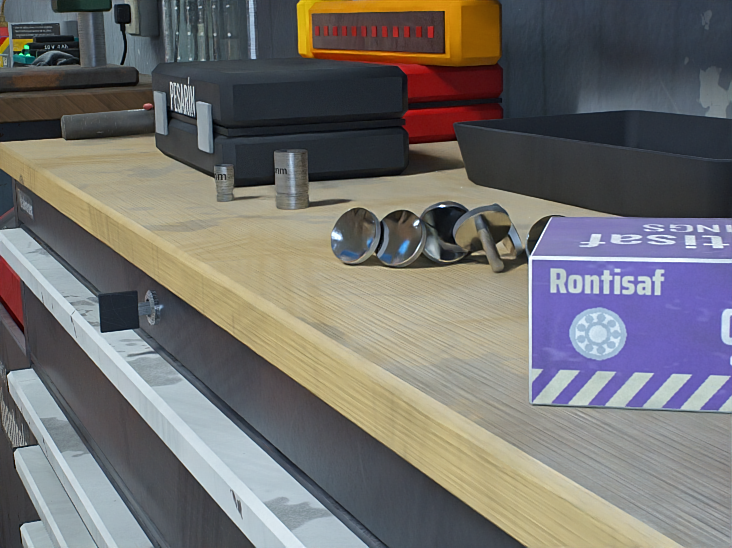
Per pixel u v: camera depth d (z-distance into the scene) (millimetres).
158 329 823
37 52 2729
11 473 1839
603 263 408
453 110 1240
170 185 986
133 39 2901
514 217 796
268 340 578
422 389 444
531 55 1327
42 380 1321
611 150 769
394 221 656
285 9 1980
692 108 1095
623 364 413
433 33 1177
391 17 1247
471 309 559
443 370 467
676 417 407
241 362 662
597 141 1000
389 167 998
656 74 1136
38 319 1295
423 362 478
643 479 355
